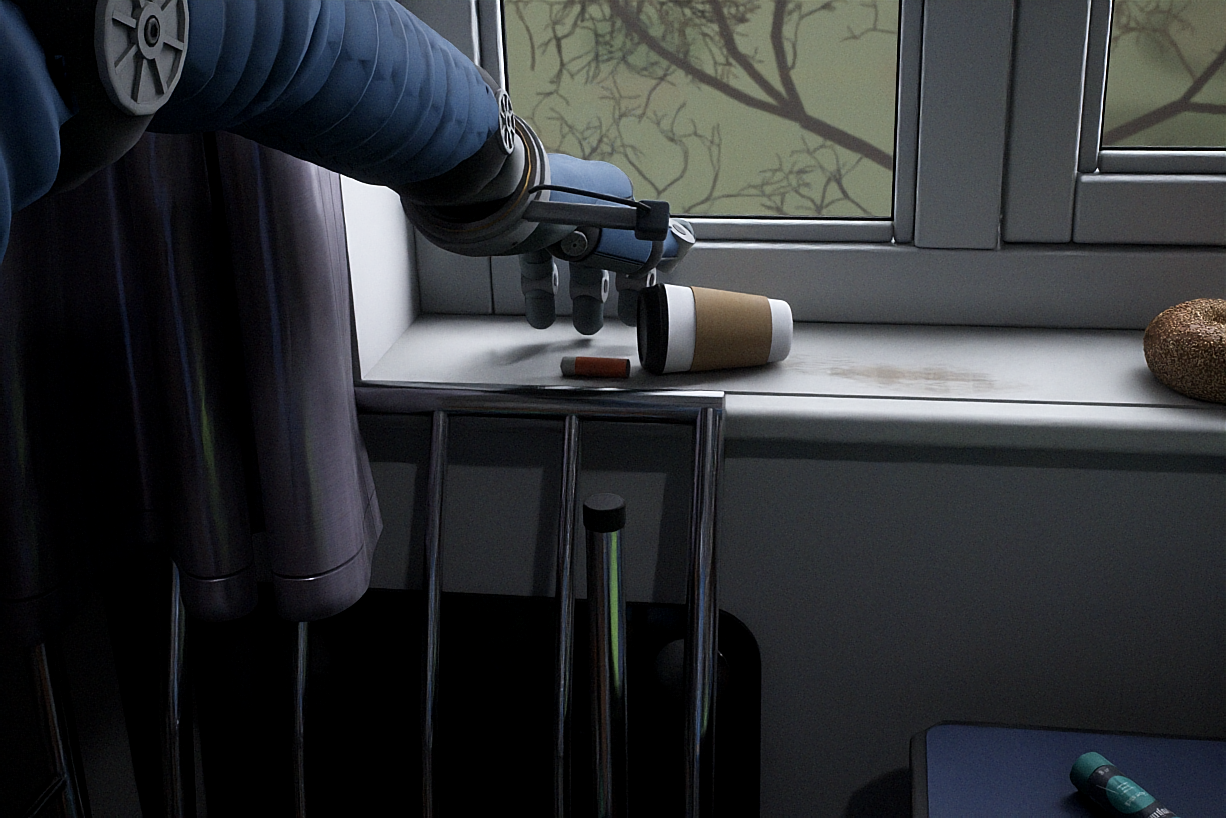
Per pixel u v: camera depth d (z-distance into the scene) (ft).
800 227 3.898
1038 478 3.480
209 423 2.933
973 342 3.772
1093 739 3.184
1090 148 3.728
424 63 2.229
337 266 3.130
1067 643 3.626
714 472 3.209
